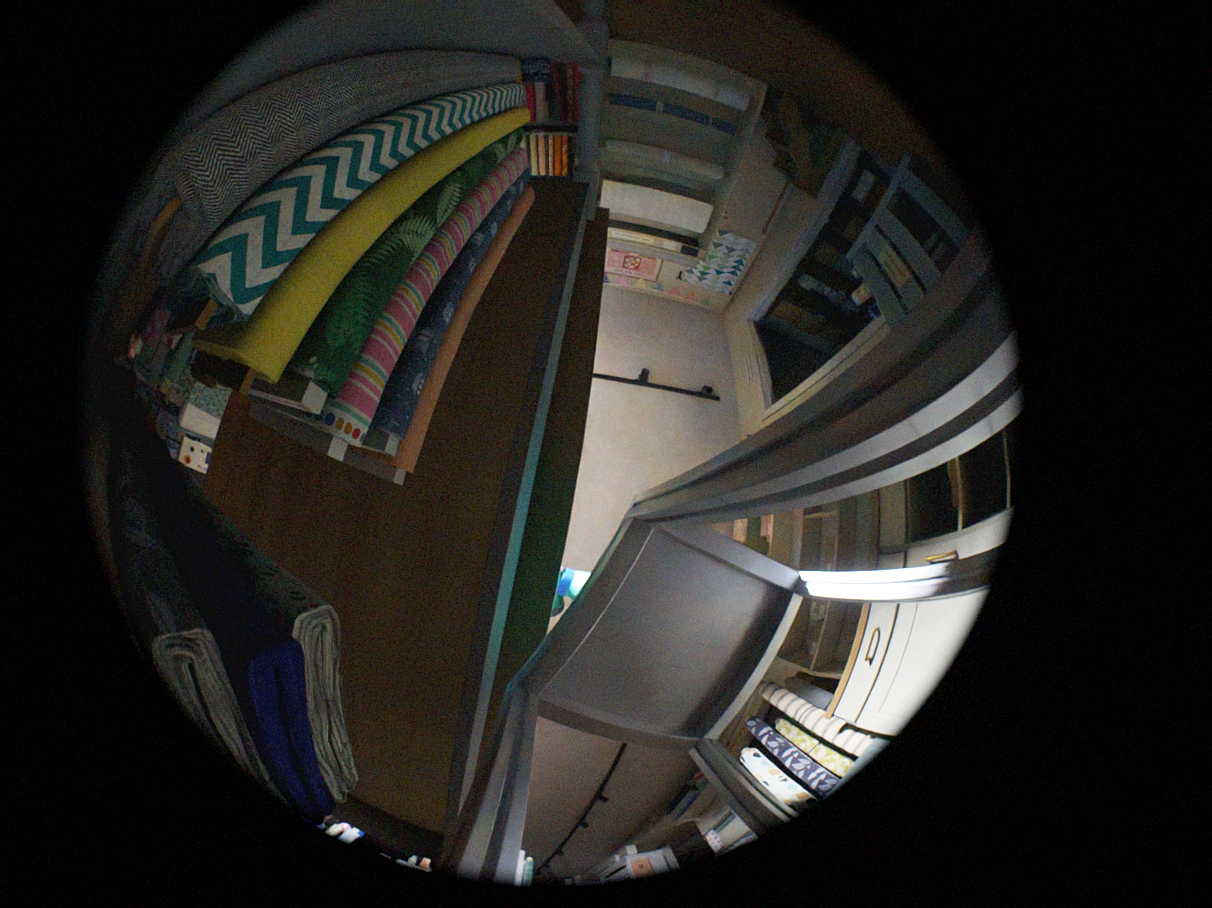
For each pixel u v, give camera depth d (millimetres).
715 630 312
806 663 514
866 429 53
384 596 291
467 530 333
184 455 633
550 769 1005
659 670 293
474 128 197
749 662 262
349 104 59
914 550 198
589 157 613
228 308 69
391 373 222
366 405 181
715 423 2279
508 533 332
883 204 251
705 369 2498
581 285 693
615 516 2016
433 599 294
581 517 2023
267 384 128
